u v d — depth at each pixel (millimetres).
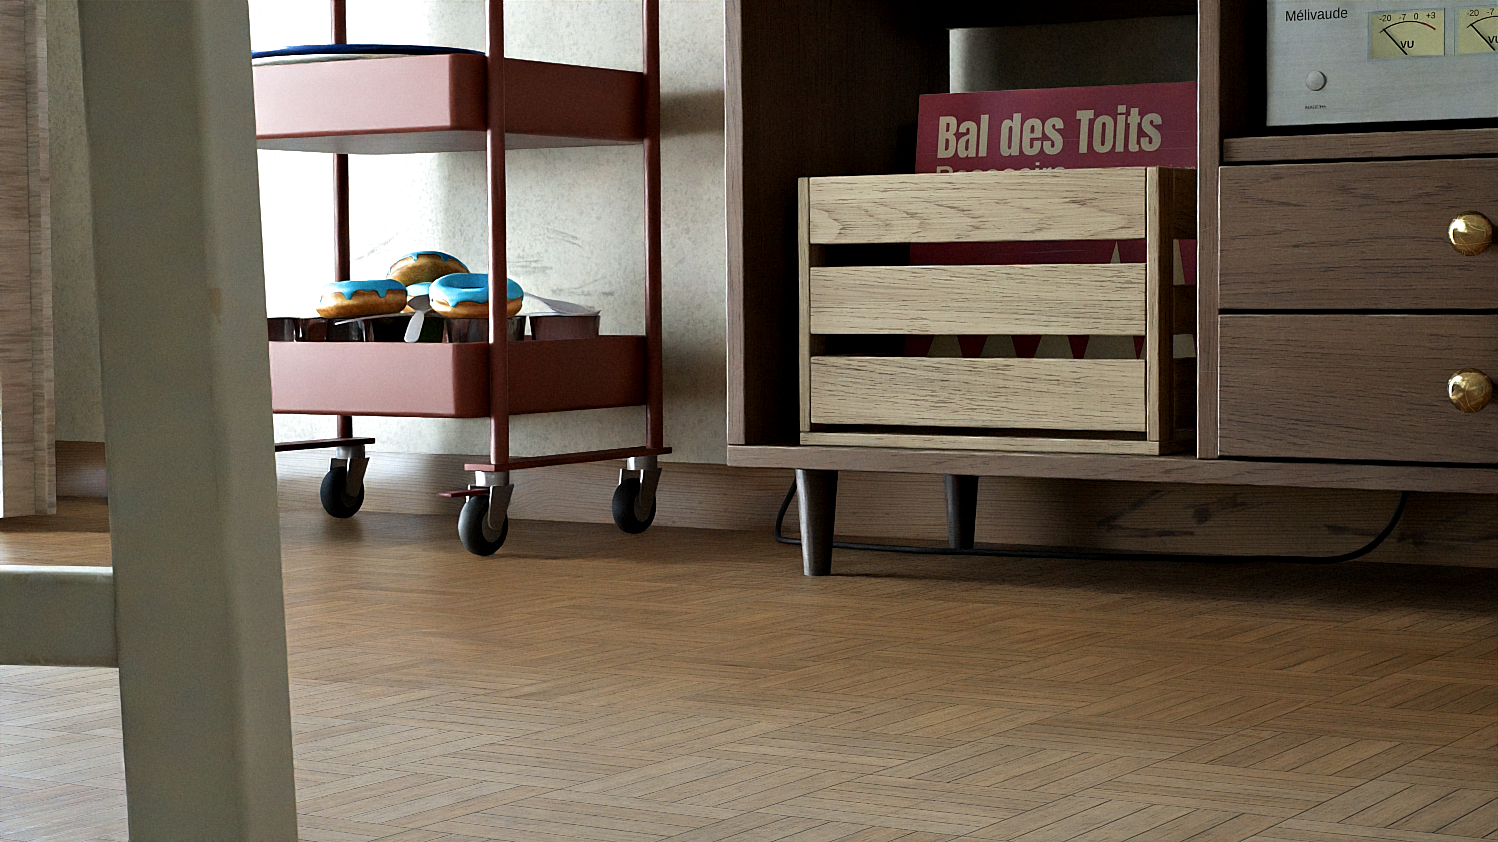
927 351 2555
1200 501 2638
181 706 682
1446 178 2081
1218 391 2190
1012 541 2750
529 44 3059
